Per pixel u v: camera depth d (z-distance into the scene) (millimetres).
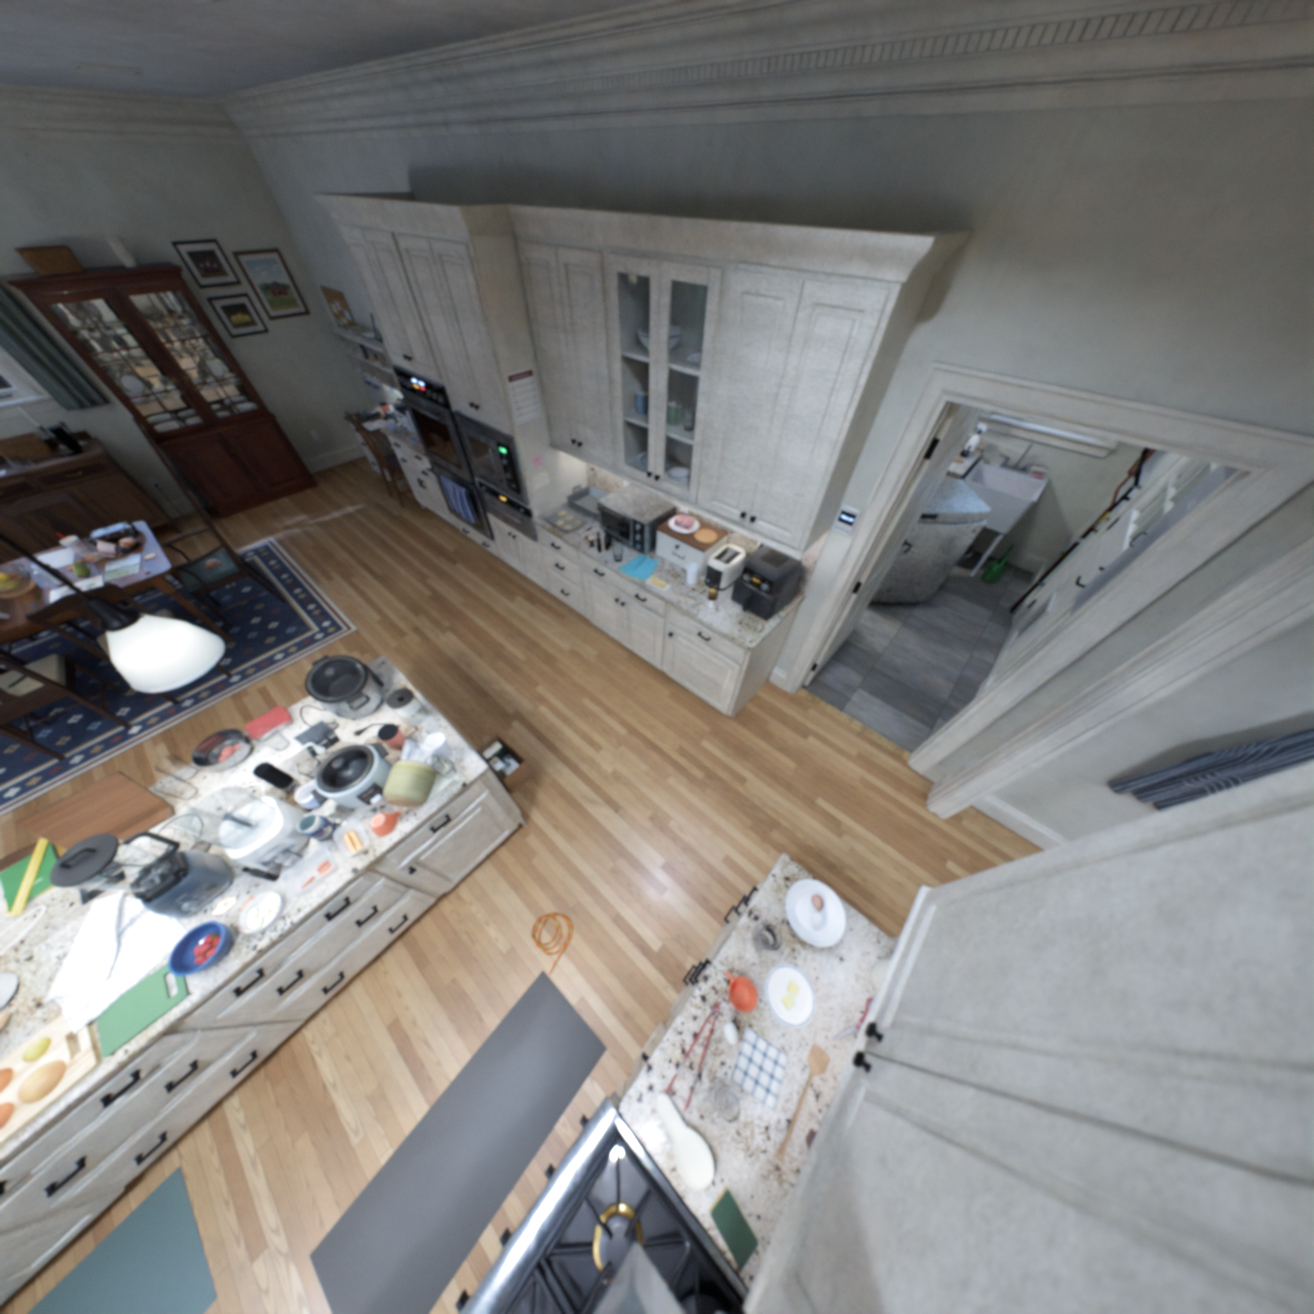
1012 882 812
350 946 1847
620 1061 1919
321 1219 1624
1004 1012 625
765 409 1788
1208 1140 352
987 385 1520
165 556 3097
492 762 2658
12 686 2674
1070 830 2359
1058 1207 414
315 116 2996
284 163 3690
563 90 1842
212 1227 1610
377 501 5098
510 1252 1027
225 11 1477
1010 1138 498
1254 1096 343
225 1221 1619
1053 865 731
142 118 3439
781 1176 1113
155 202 3707
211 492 4628
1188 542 1415
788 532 2079
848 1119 797
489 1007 2038
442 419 3181
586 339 2204
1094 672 1832
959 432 2093
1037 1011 576
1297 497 1229
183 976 1370
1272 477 1230
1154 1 942
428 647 3559
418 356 2932
